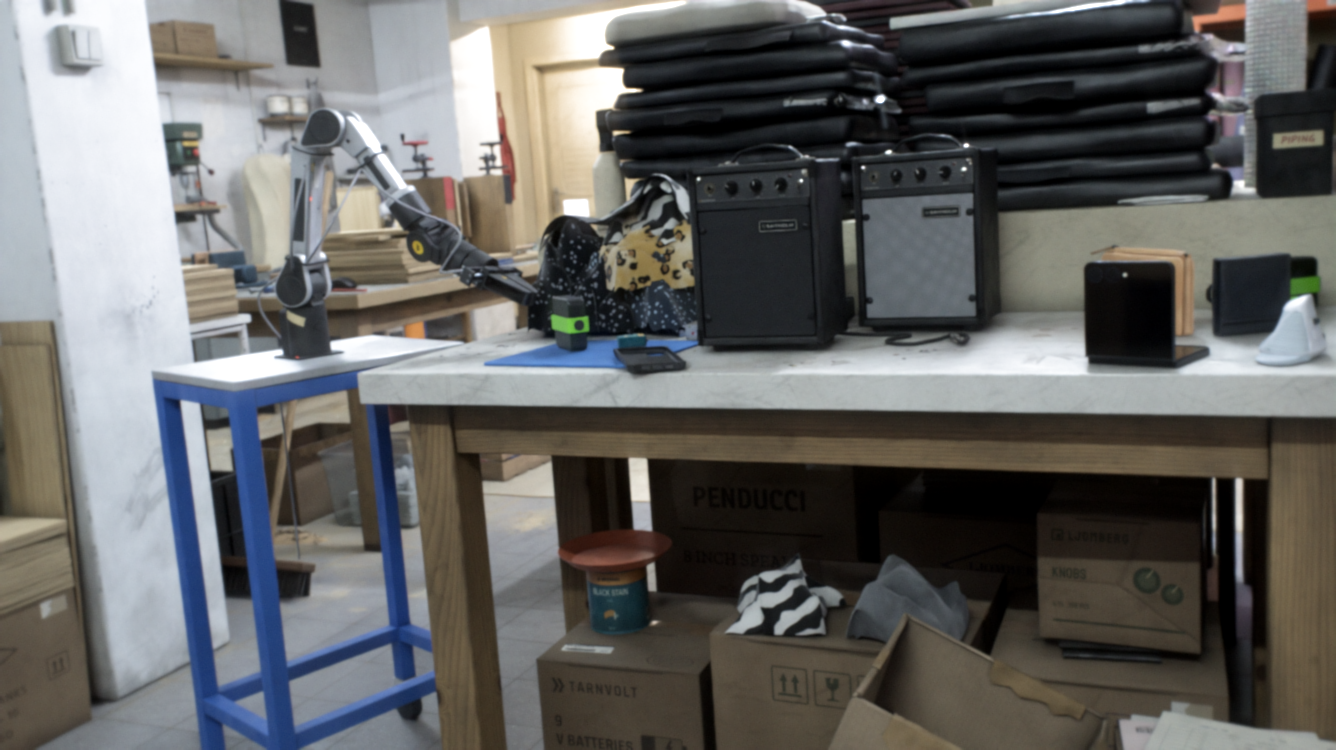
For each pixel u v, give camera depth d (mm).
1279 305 1653
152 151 2774
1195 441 1472
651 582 3228
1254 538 1869
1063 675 1712
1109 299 1476
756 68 2269
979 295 1846
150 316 2767
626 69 2373
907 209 1873
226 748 2416
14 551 2434
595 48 9176
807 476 2454
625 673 1998
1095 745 1480
